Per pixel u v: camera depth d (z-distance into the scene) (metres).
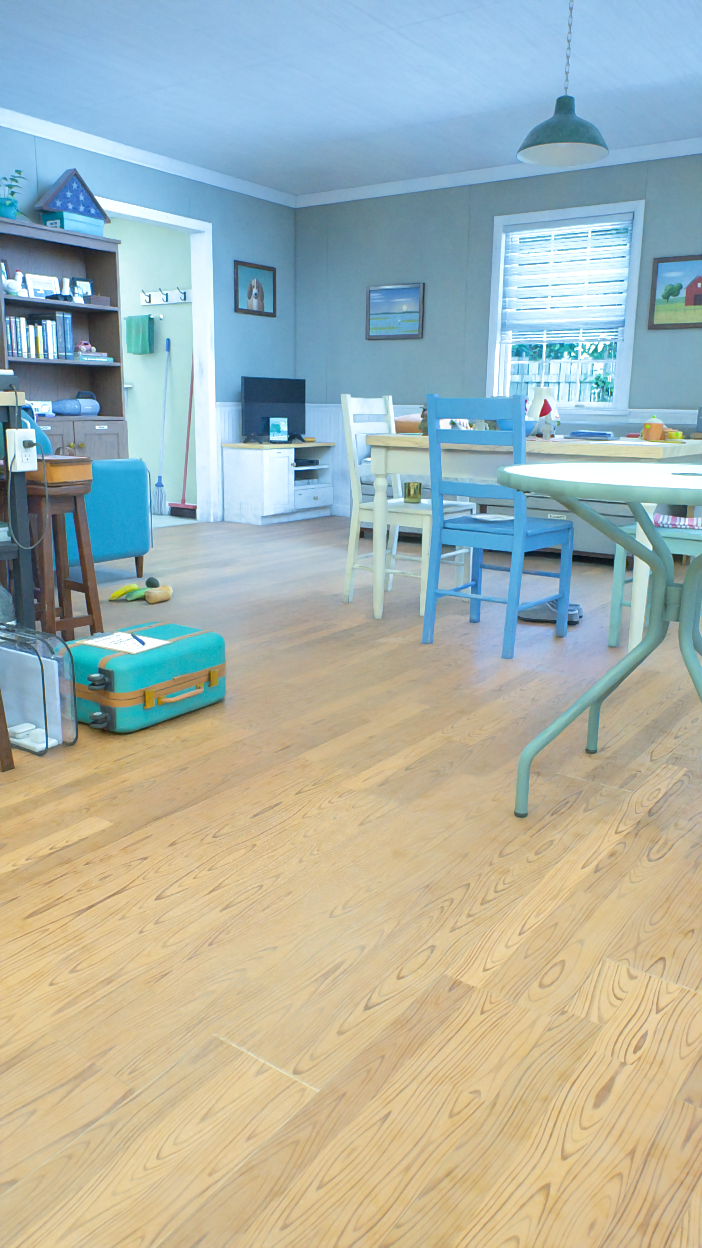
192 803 2.081
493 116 5.043
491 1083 1.237
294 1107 1.189
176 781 2.200
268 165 6.166
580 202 5.880
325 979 1.454
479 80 4.487
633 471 2.014
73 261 5.556
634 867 1.823
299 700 2.812
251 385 6.728
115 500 4.443
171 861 1.818
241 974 1.463
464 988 1.437
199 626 3.713
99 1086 1.220
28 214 5.315
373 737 2.510
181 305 6.968
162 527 6.577
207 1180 1.076
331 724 2.606
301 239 7.163
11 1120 1.160
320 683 2.985
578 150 3.558
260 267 6.901
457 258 6.438
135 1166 1.094
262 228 6.888
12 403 2.659
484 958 1.516
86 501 4.304
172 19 3.825
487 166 6.102
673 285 5.638
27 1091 1.209
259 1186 1.069
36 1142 1.127
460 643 3.513
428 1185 1.074
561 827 1.992
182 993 1.414
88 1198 1.049
